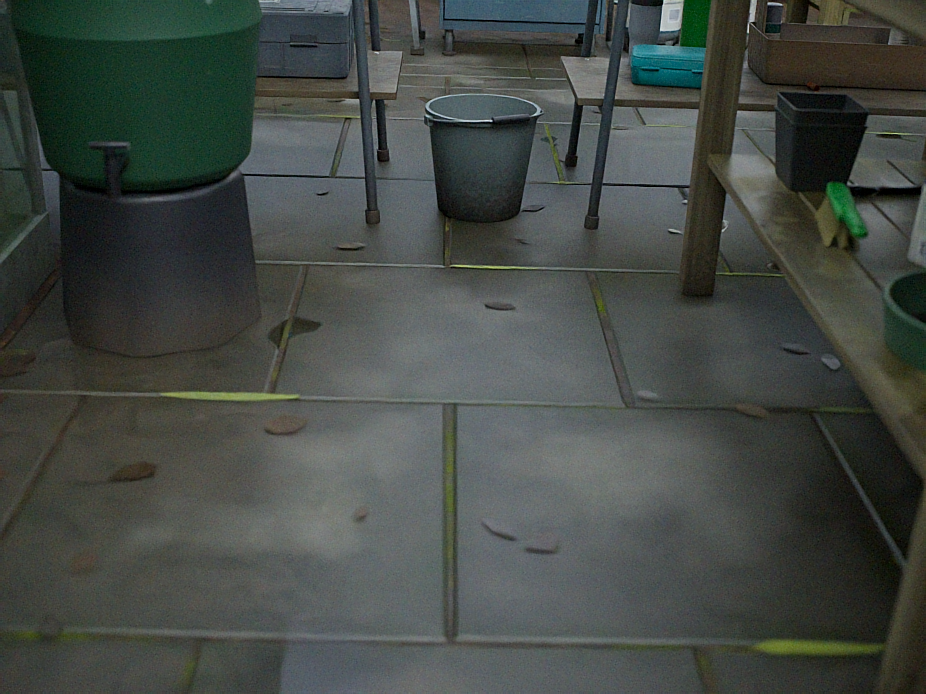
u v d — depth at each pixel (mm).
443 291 2376
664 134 3521
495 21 4385
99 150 1907
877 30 2991
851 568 1564
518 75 4181
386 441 1829
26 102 2246
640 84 2778
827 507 1698
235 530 1599
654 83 2771
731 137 2260
